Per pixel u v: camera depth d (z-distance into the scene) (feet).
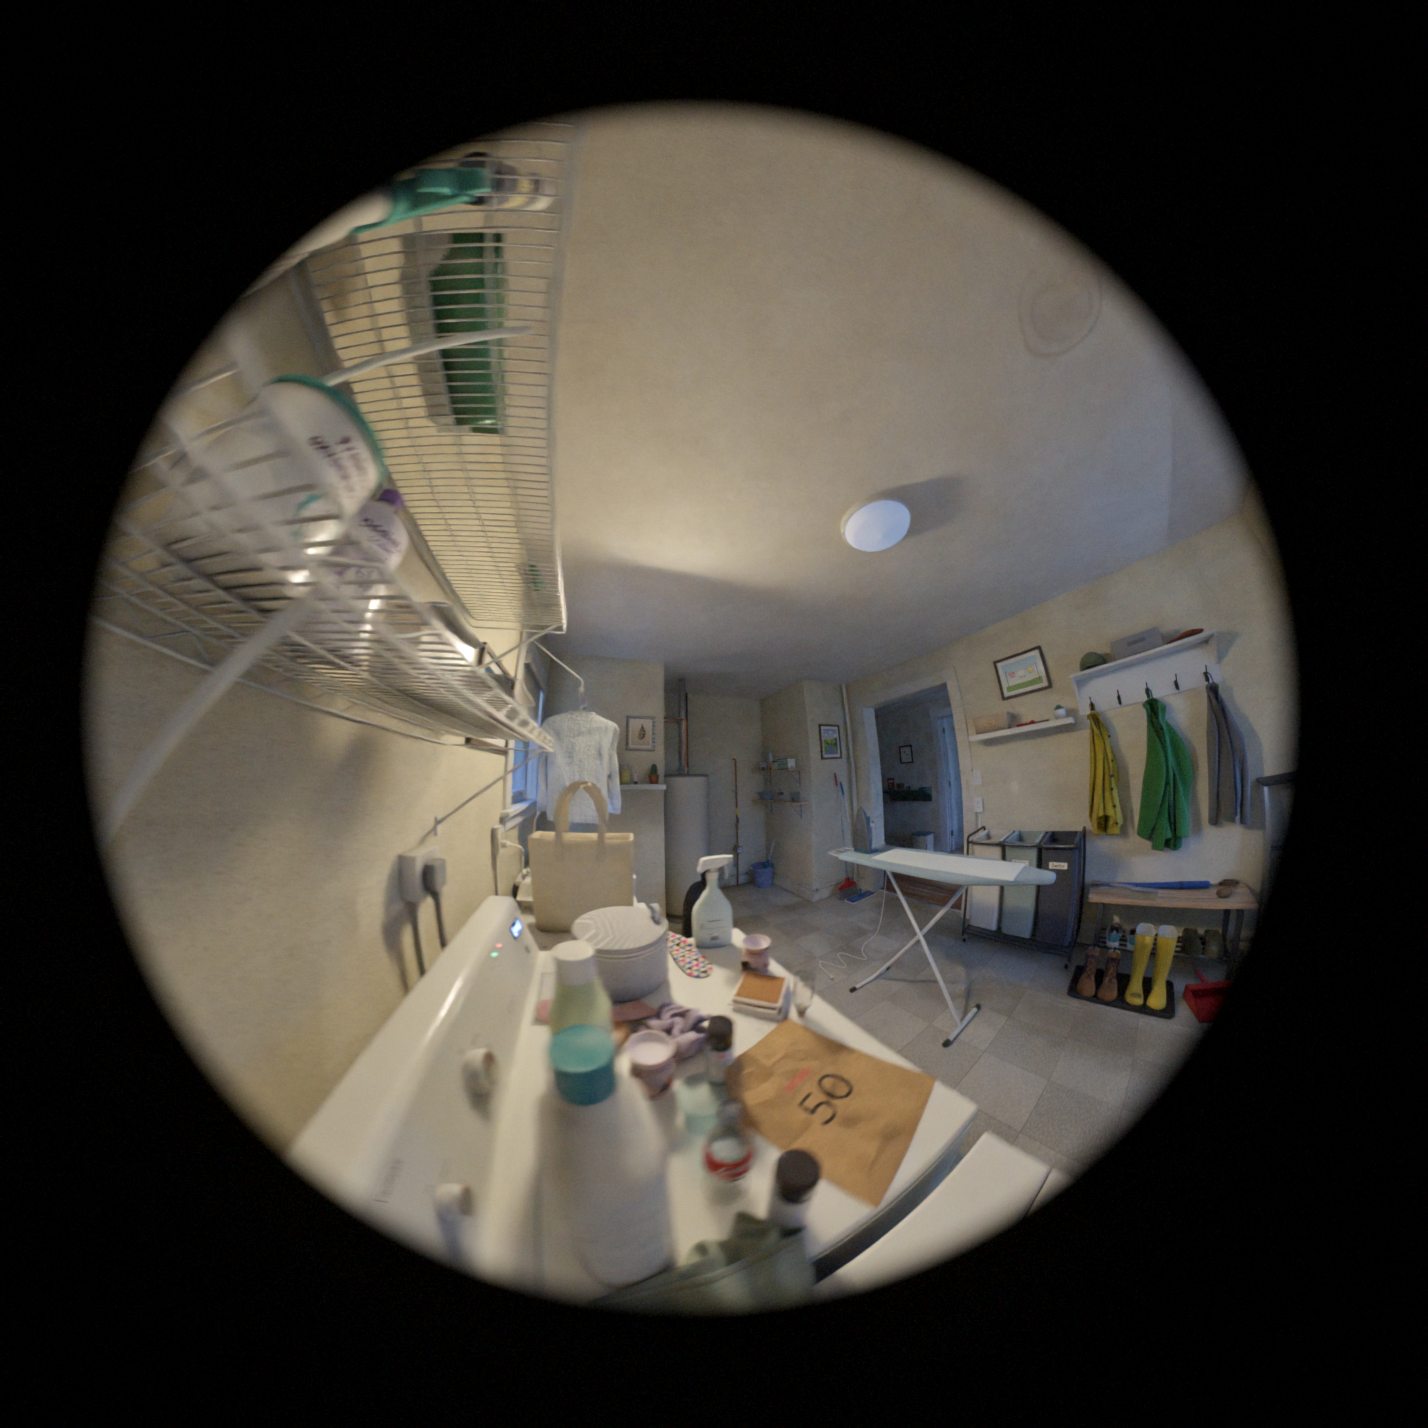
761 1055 0.980
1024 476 1.886
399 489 1.001
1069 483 1.633
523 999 1.266
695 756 11.470
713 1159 0.338
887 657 8.059
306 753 0.700
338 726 0.903
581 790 5.027
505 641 3.597
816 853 8.894
